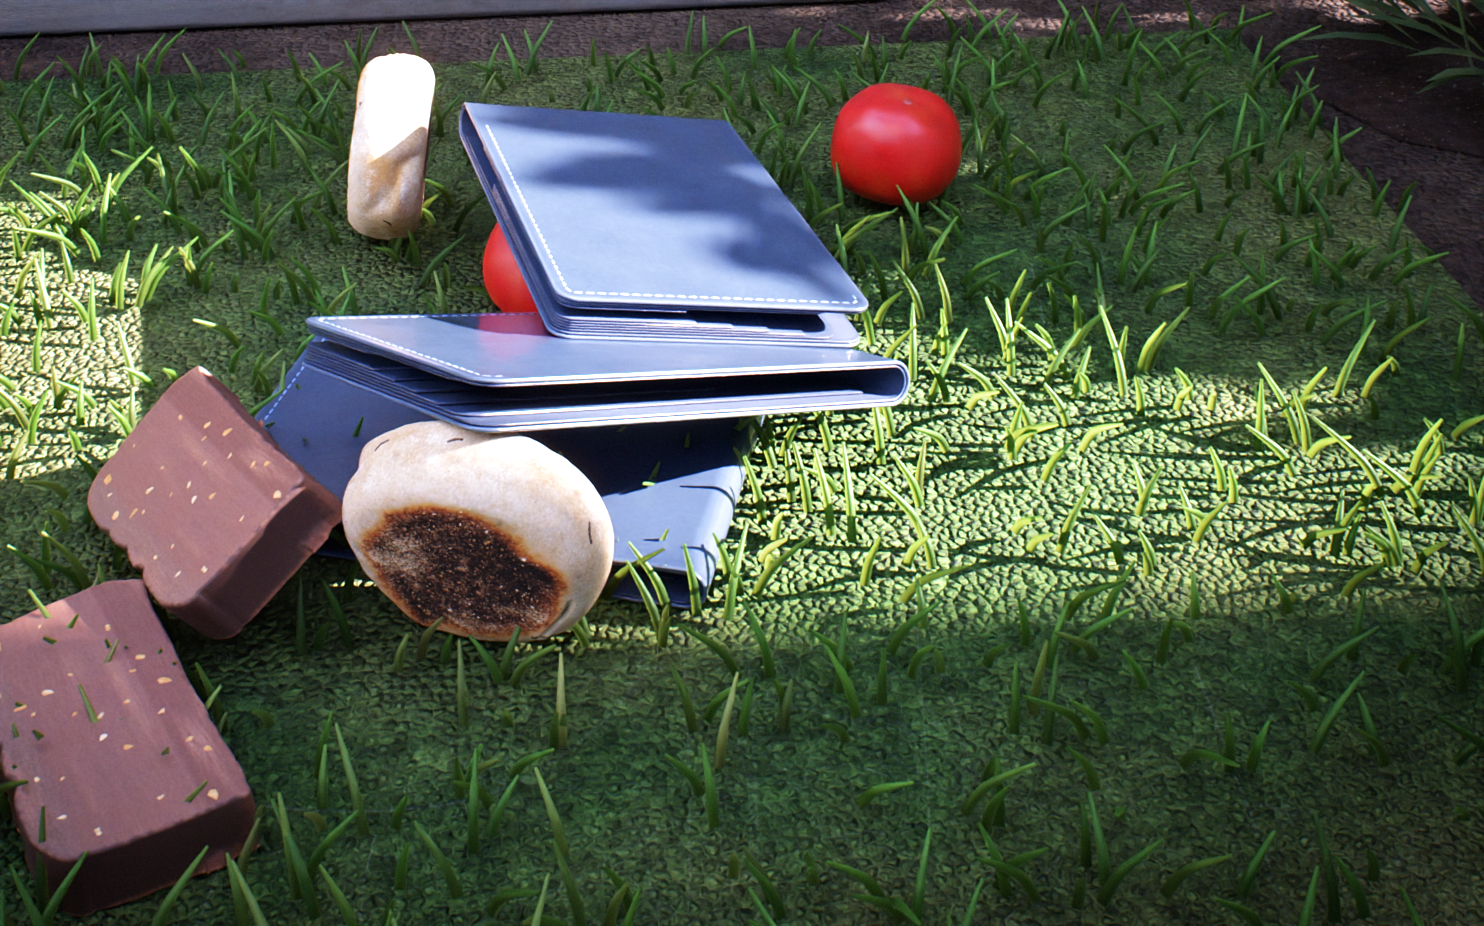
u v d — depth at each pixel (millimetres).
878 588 681
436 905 557
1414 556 691
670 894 558
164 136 1025
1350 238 904
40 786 572
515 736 618
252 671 648
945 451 750
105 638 631
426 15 1169
